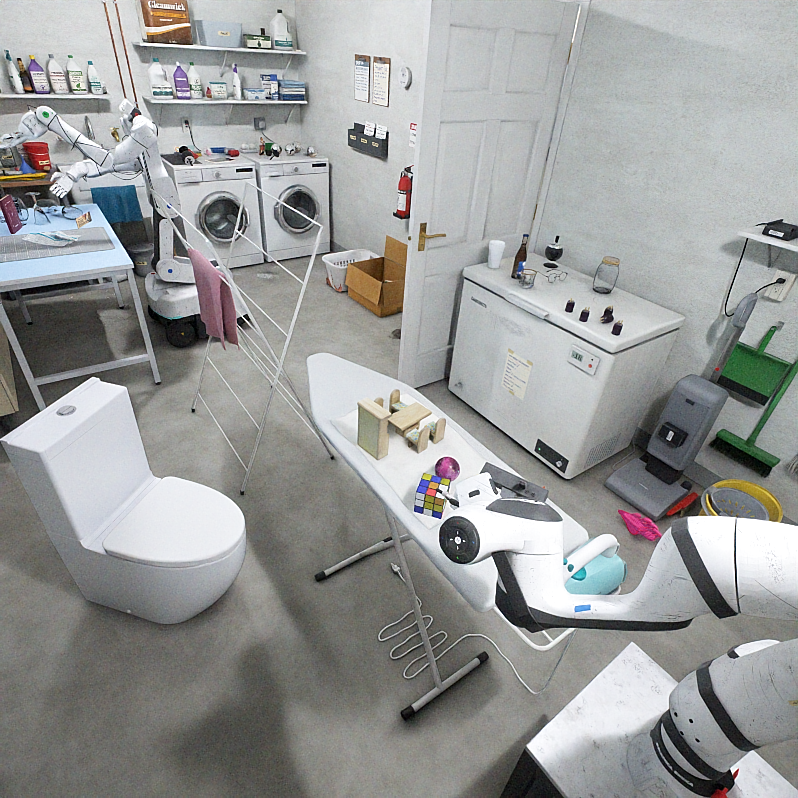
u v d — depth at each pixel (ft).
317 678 5.805
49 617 6.215
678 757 2.910
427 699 5.617
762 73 6.522
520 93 8.400
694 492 8.411
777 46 6.327
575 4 8.101
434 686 5.809
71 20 12.455
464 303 9.444
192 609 6.009
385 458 4.655
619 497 8.488
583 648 6.287
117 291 12.751
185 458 8.642
